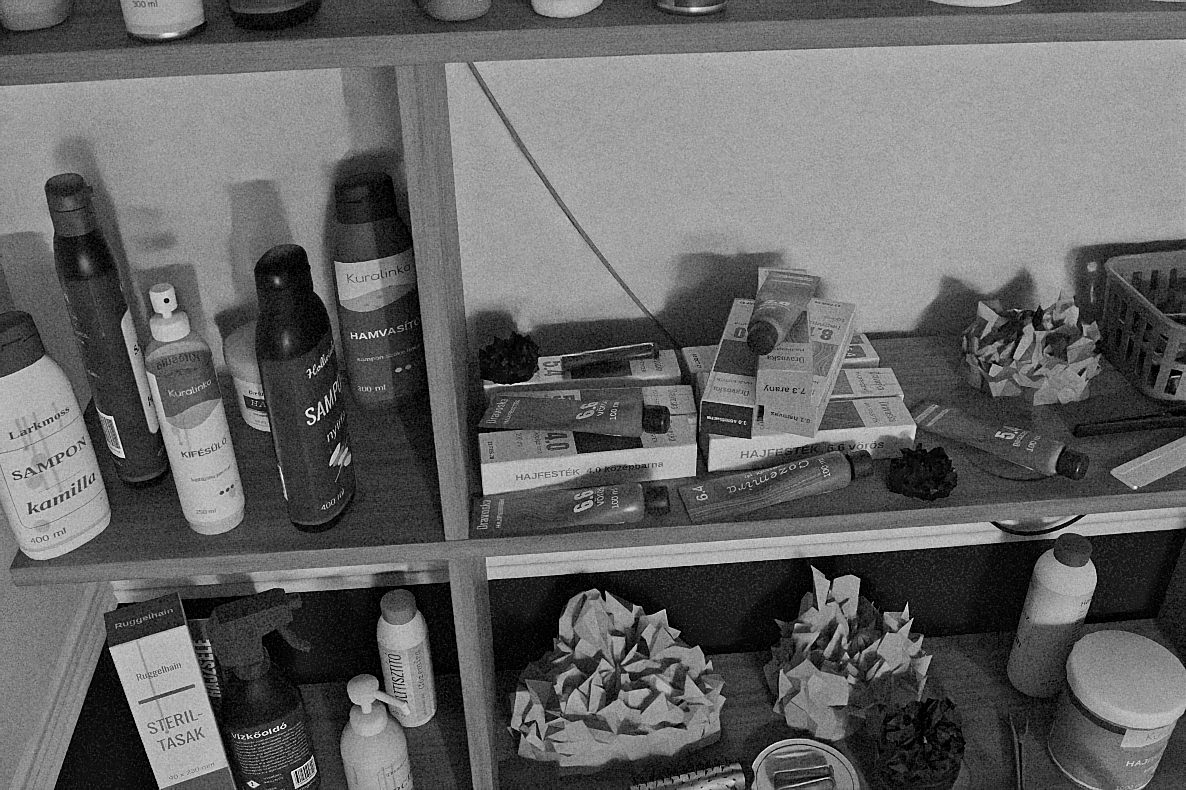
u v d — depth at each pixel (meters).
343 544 0.852
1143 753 1.091
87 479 0.835
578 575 1.246
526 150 0.964
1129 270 1.046
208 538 0.859
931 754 1.072
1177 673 1.098
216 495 0.841
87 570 0.839
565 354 1.090
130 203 0.969
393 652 1.154
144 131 0.936
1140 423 0.951
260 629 1.021
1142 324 0.980
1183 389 0.970
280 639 1.261
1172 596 1.301
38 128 0.926
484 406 1.001
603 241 1.028
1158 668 1.104
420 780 1.164
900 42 0.673
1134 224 1.065
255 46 0.642
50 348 1.038
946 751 1.077
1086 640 1.138
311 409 0.802
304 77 0.923
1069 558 1.145
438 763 1.182
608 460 0.893
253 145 0.951
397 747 1.026
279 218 0.989
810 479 0.878
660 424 0.885
